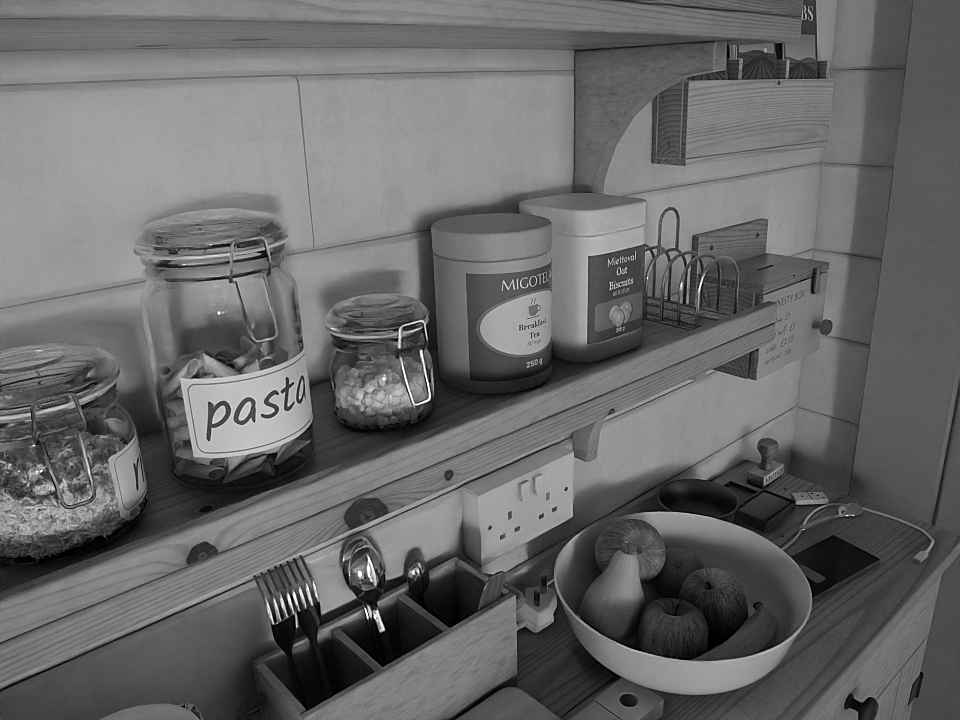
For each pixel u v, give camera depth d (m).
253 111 0.589
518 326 0.627
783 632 0.810
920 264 1.099
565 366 0.702
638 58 0.742
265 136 0.600
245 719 0.652
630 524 0.879
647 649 0.782
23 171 0.494
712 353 0.735
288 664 0.695
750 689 0.785
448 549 0.845
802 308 1.043
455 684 0.735
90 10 0.326
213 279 0.455
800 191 1.194
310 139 0.626
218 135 0.575
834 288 1.256
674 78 0.718
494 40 0.595
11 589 0.366
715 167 1.023
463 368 0.644
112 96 0.520
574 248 0.675
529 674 0.818
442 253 0.624
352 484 0.482
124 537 0.449
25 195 0.498
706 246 1.027
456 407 0.620
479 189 0.758
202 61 0.555
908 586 0.933
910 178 1.081
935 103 1.032
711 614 0.811
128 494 0.450
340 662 0.730
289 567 0.700
